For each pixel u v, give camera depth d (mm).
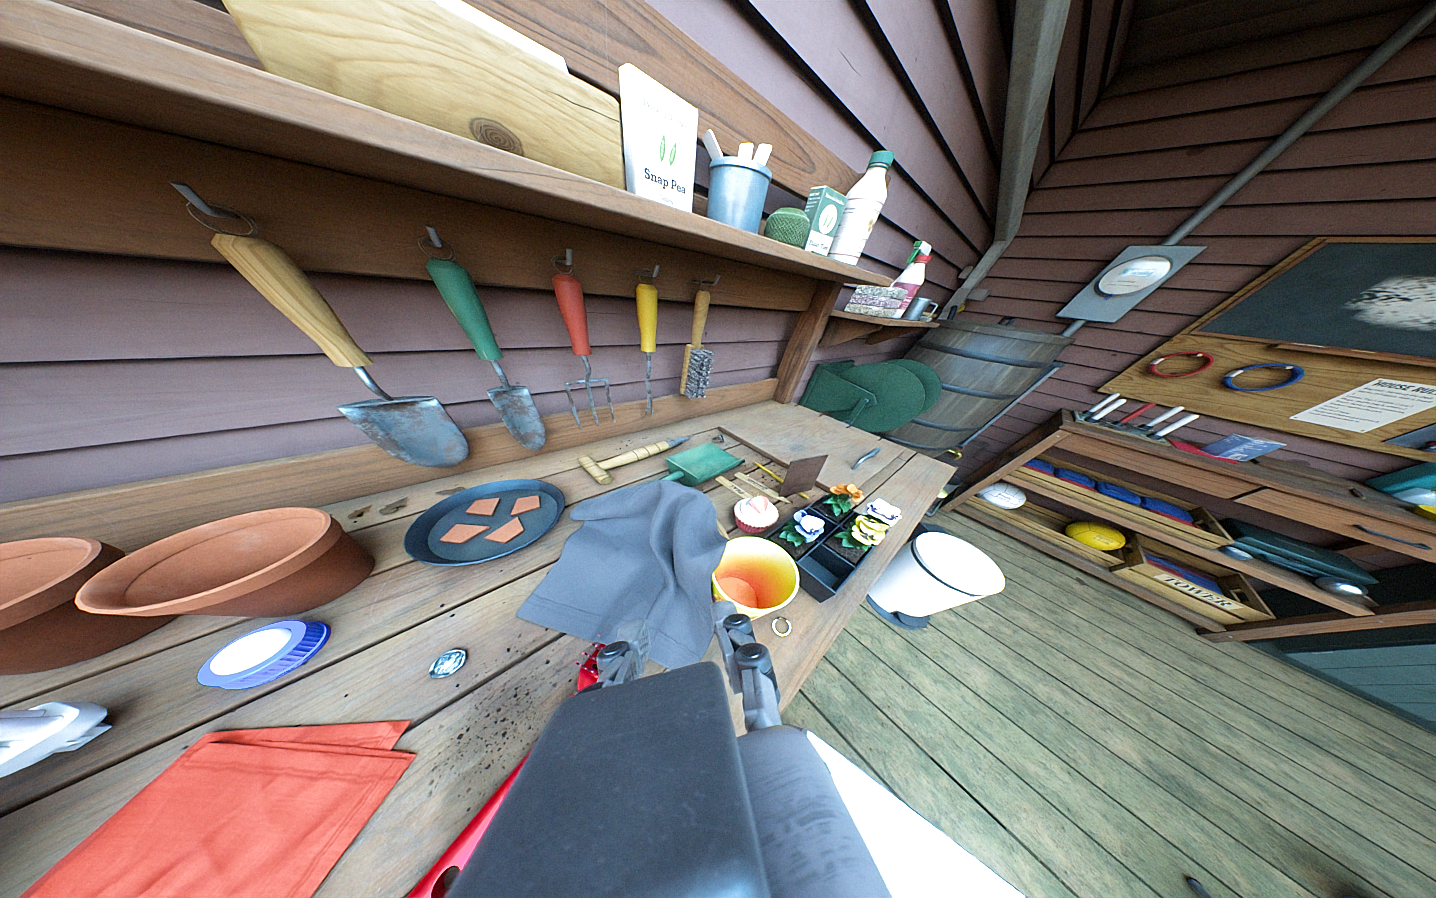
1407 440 905
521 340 414
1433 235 795
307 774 181
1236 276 1005
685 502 324
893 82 510
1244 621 1082
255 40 135
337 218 230
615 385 582
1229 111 905
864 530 317
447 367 387
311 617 257
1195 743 836
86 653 212
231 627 244
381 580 292
